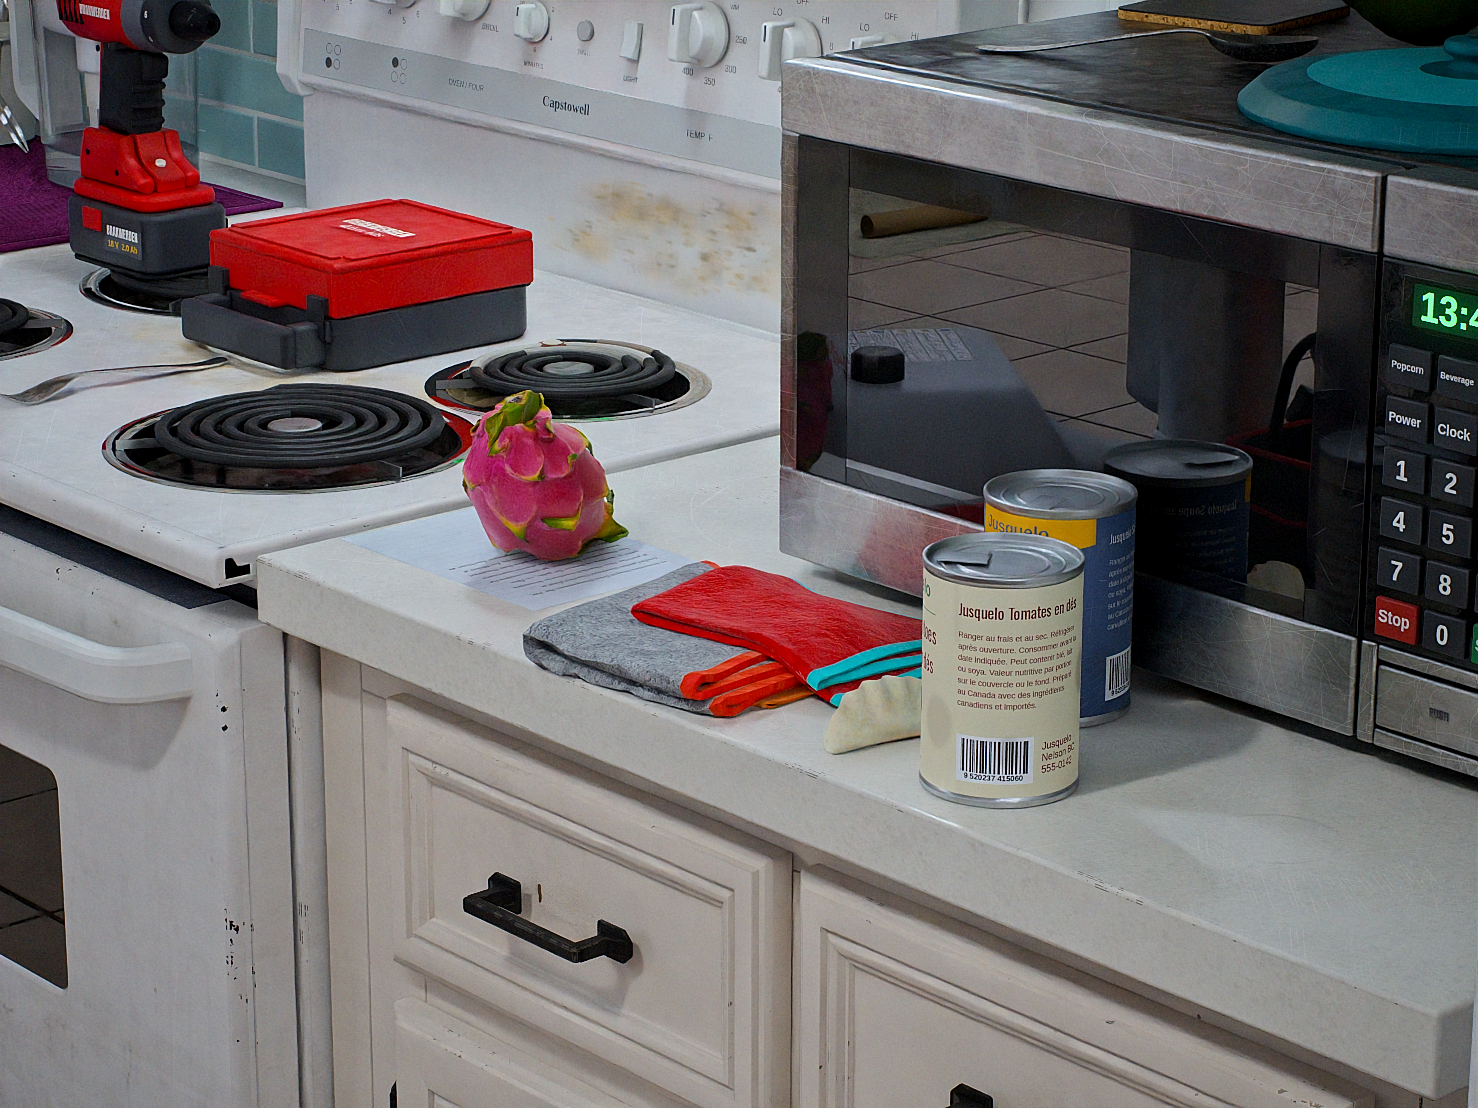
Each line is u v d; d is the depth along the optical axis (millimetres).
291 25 3008
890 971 1854
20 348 2740
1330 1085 1660
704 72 2659
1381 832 1756
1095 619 1878
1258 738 1878
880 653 1957
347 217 2690
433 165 2934
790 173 2060
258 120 3202
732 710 1903
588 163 2791
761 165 2622
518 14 2774
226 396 2456
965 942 1815
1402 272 1762
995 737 1774
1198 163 1841
